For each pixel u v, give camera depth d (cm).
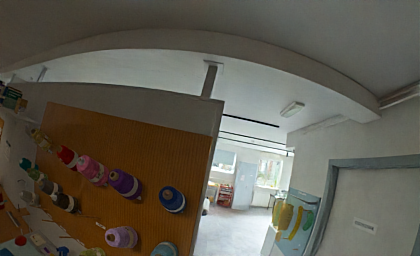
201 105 62.3
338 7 28.4
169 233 49.6
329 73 62.8
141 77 128.6
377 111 61.7
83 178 50.9
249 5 43.8
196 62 69.0
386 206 45.7
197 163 55.2
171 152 55.5
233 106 166.8
